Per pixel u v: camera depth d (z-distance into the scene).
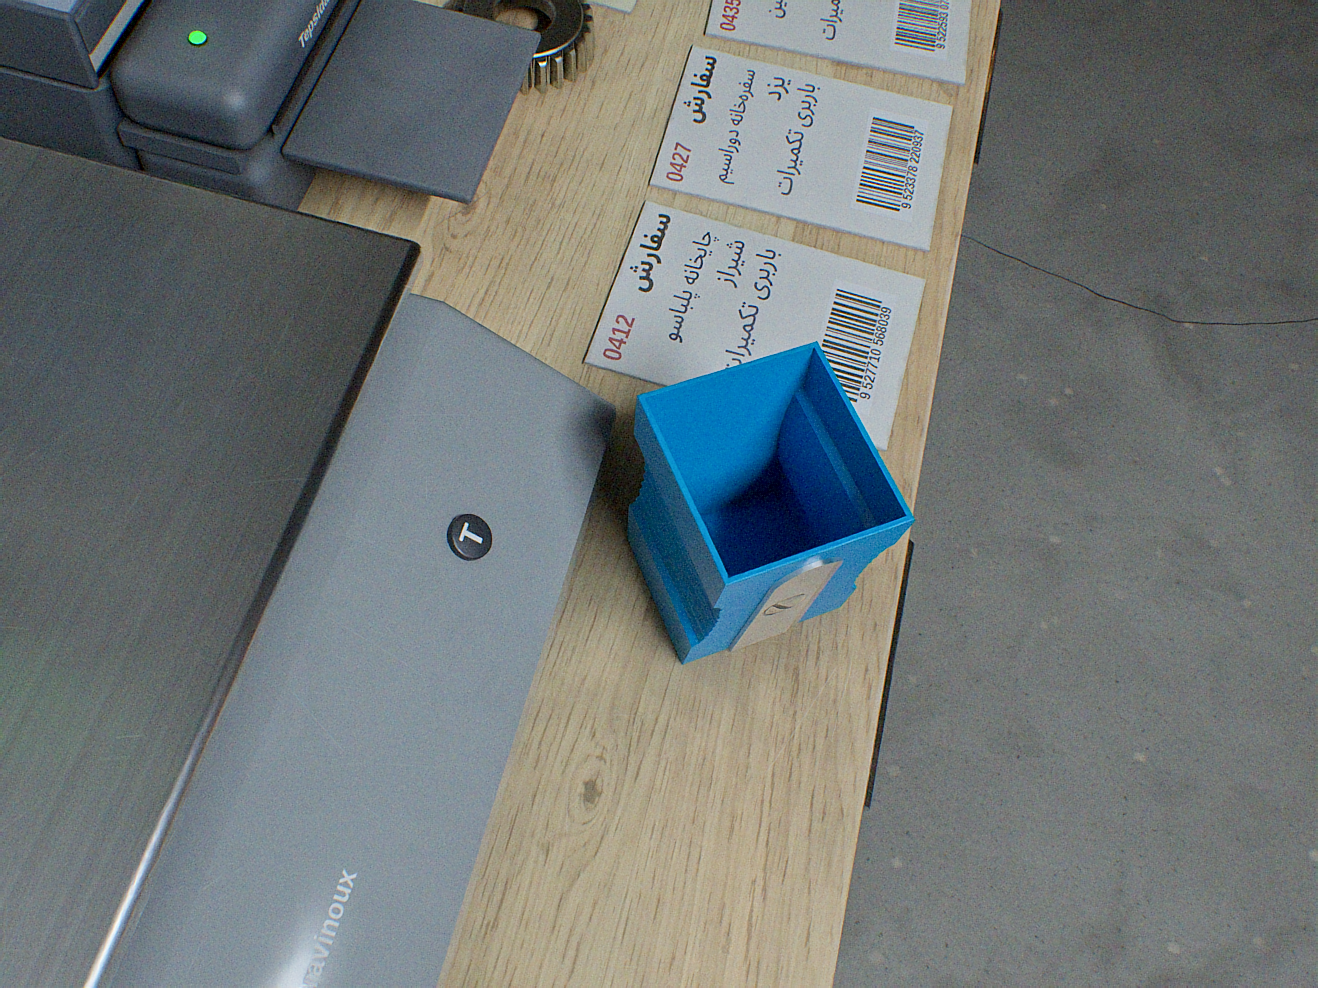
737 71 0.678
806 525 0.538
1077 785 1.405
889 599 0.542
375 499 0.451
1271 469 1.626
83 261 0.461
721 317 0.601
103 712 0.385
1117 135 1.882
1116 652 1.485
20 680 0.387
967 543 1.536
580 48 0.657
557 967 0.461
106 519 0.414
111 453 0.426
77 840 0.367
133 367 0.442
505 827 0.482
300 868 0.401
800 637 0.530
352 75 0.580
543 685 0.510
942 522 1.547
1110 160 1.857
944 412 1.623
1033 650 1.477
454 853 0.433
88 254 0.462
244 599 0.406
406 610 0.447
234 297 0.459
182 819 0.381
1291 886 1.373
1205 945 1.335
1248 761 1.436
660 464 0.454
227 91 0.514
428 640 0.449
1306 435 1.656
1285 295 1.765
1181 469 1.614
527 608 0.476
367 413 0.465
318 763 0.414
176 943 0.375
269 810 0.401
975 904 1.334
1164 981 1.314
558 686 0.511
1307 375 1.703
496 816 0.470
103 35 0.516
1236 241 1.805
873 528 0.438
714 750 0.504
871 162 0.656
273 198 0.567
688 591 0.493
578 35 0.656
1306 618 1.529
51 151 0.483
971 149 0.670
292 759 0.409
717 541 0.544
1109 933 1.332
